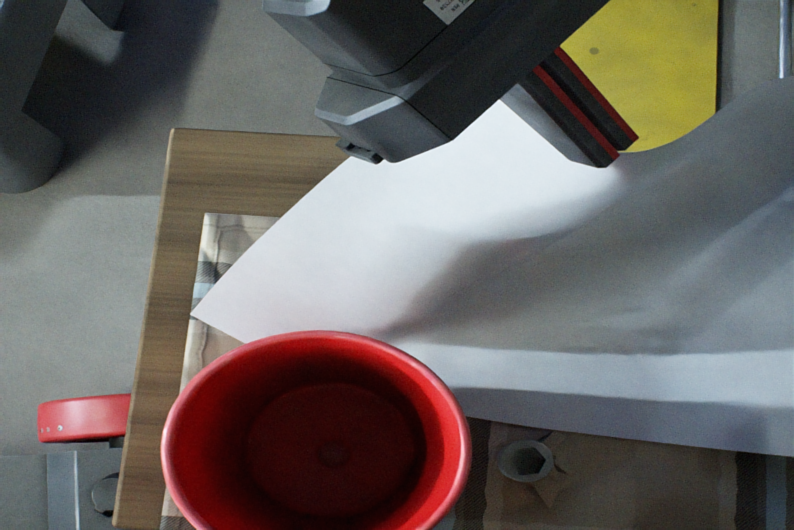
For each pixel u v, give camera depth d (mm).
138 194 1386
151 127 1406
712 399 529
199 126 1407
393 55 338
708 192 549
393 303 499
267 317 526
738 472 524
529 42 353
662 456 526
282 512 503
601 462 525
